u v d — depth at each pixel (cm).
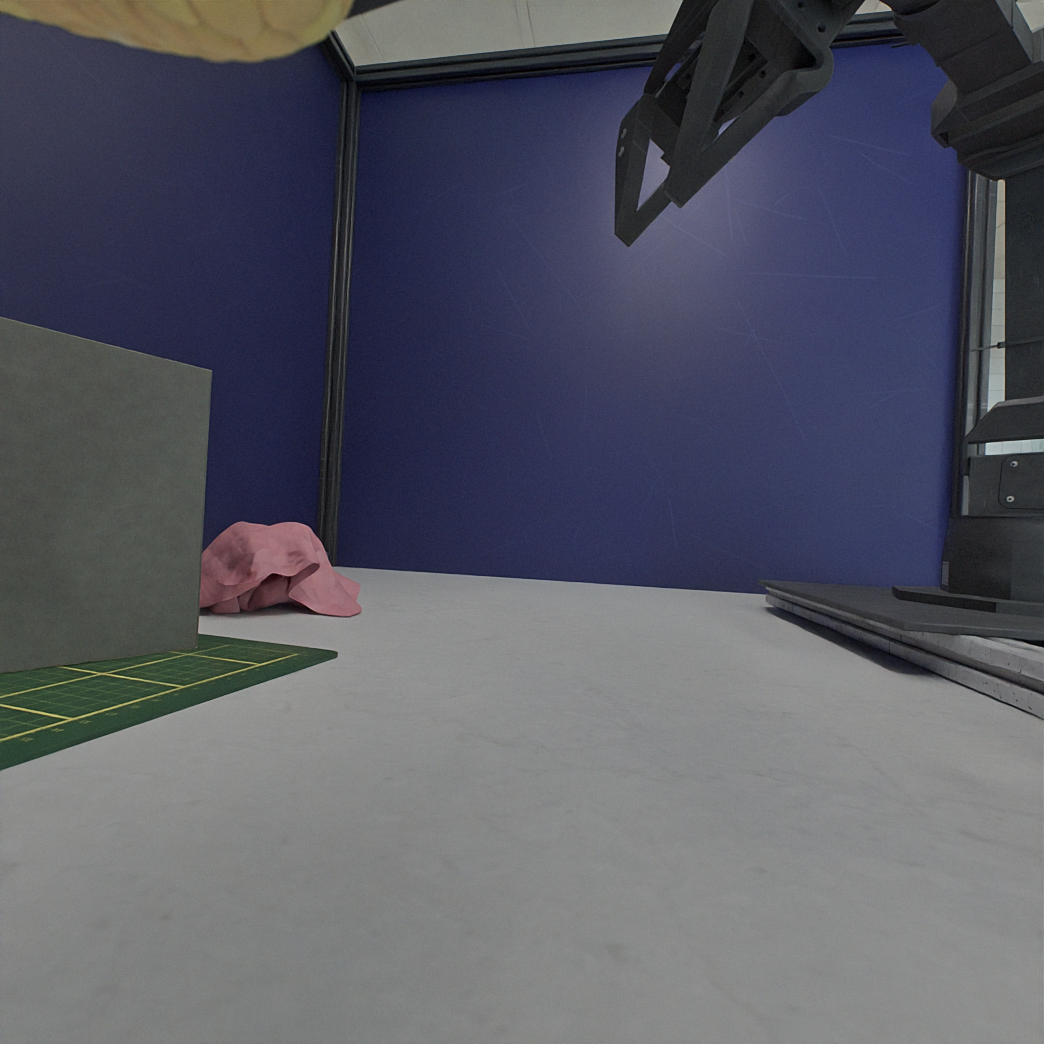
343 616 50.1
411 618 50.9
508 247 103.3
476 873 13.5
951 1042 9.5
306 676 30.0
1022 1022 10.0
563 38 213.7
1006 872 14.7
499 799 17.3
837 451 92.9
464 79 104.3
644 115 29.2
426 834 15.1
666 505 97.6
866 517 92.0
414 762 19.7
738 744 23.1
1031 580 47.4
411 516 105.8
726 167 96.8
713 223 97.0
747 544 95.2
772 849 15.2
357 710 24.9
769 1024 9.7
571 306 101.1
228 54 7.7
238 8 6.8
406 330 106.5
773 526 94.5
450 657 36.2
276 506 93.2
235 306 81.1
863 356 92.5
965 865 14.9
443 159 105.8
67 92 55.6
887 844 15.8
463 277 104.7
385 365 107.2
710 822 16.5
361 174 108.7
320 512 105.8
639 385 98.7
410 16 207.8
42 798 16.0
